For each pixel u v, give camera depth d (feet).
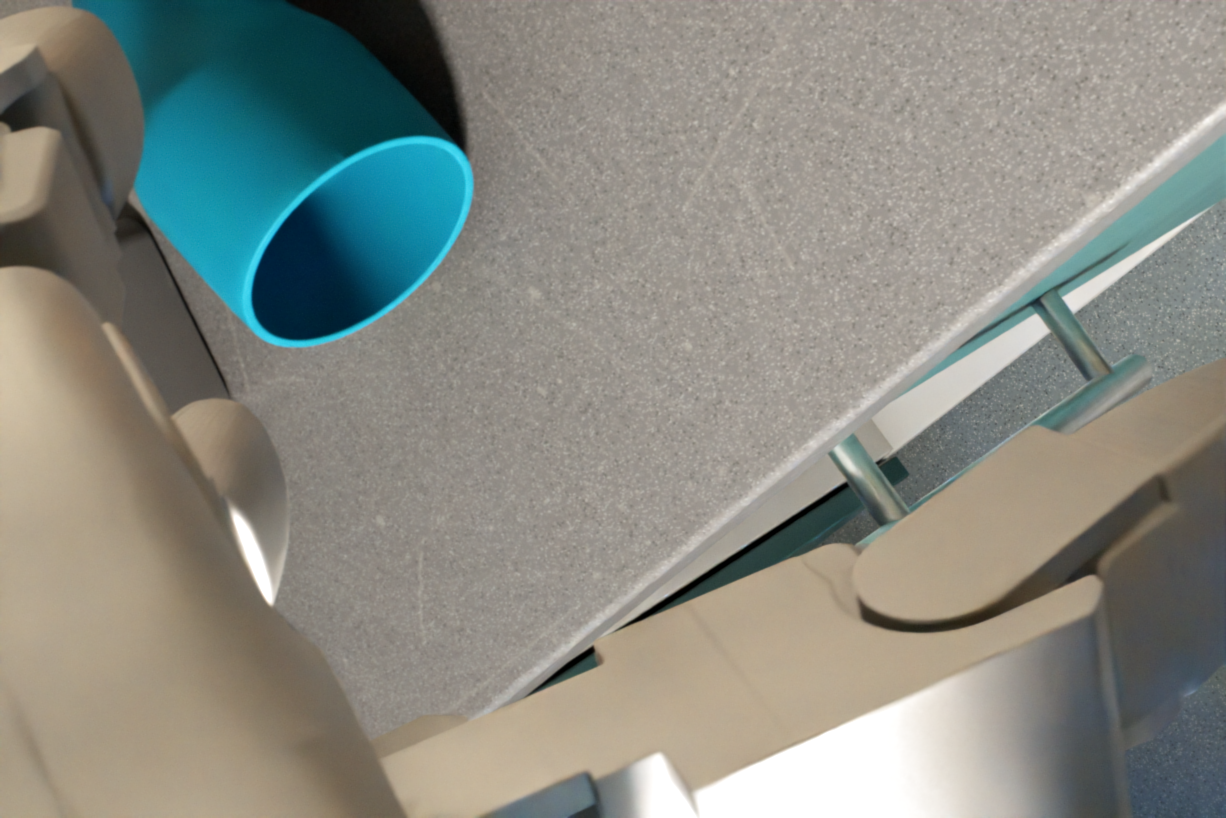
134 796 0.405
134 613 0.431
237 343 1.735
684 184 1.398
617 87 1.401
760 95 1.335
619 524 1.552
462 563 1.672
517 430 1.579
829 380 1.387
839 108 1.304
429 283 1.576
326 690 0.451
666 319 1.451
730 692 0.490
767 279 1.387
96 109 0.746
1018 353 4.473
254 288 1.482
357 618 1.777
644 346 1.472
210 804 0.406
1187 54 1.157
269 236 1.346
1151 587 0.543
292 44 1.395
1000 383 4.921
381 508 1.705
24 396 0.478
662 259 1.433
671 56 1.365
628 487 1.533
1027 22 1.207
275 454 0.899
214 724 0.419
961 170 1.269
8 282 0.525
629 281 1.458
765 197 1.363
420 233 1.522
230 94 1.367
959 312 1.308
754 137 1.350
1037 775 0.509
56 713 0.413
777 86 1.325
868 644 0.497
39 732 0.410
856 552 0.552
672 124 1.385
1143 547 0.538
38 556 0.437
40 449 0.462
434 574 1.697
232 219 1.355
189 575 0.444
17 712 0.412
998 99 1.236
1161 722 0.578
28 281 0.527
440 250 1.515
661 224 1.422
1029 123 1.230
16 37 0.747
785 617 0.512
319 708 0.440
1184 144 1.181
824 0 1.281
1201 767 4.991
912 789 0.492
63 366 0.490
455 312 1.571
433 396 1.619
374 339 1.635
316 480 1.741
